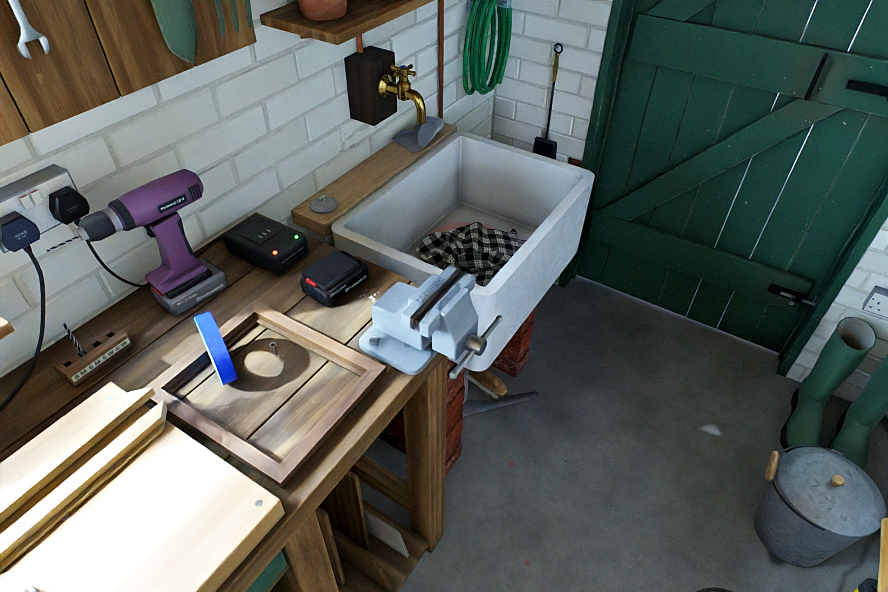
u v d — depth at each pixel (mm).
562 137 2082
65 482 769
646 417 2009
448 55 1770
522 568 1634
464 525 1723
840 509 1482
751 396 2079
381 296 1033
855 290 1833
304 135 1374
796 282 1994
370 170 1564
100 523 749
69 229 981
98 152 974
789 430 1915
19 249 868
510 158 1682
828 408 2044
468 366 1402
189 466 810
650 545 1685
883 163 1673
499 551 1668
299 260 1200
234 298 1116
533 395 1722
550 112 2028
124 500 772
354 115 1473
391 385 967
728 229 2041
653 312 2386
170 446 833
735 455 1904
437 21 1664
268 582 891
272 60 1212
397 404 967
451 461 1824
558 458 1889
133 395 873
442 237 1661
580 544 1685
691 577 1620
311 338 1015
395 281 1156
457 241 1628
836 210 1814
